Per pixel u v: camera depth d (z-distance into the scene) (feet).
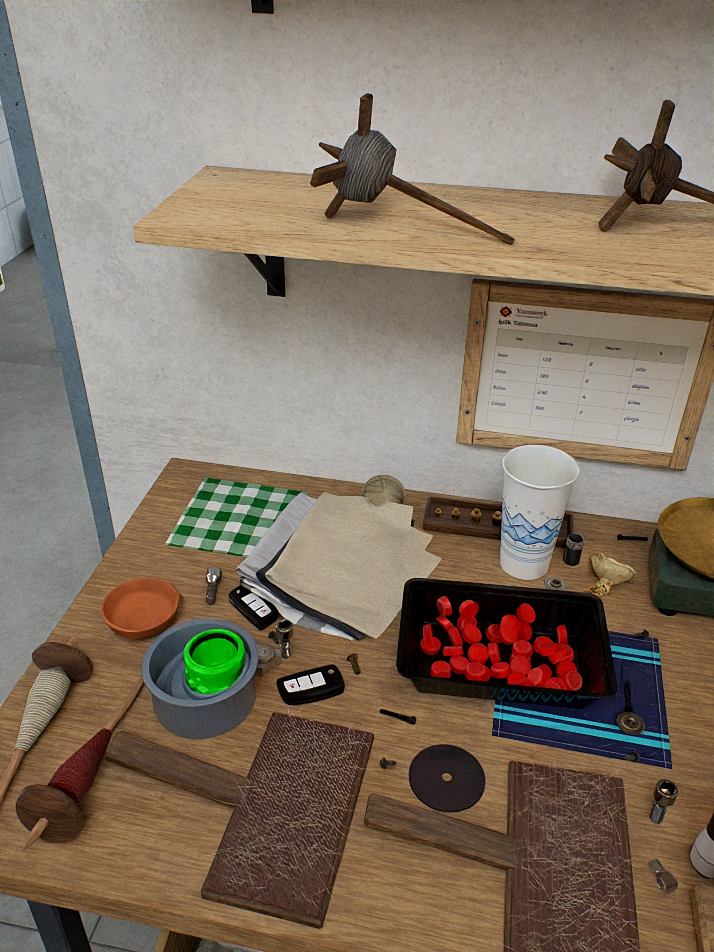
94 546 7.713
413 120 3.123
